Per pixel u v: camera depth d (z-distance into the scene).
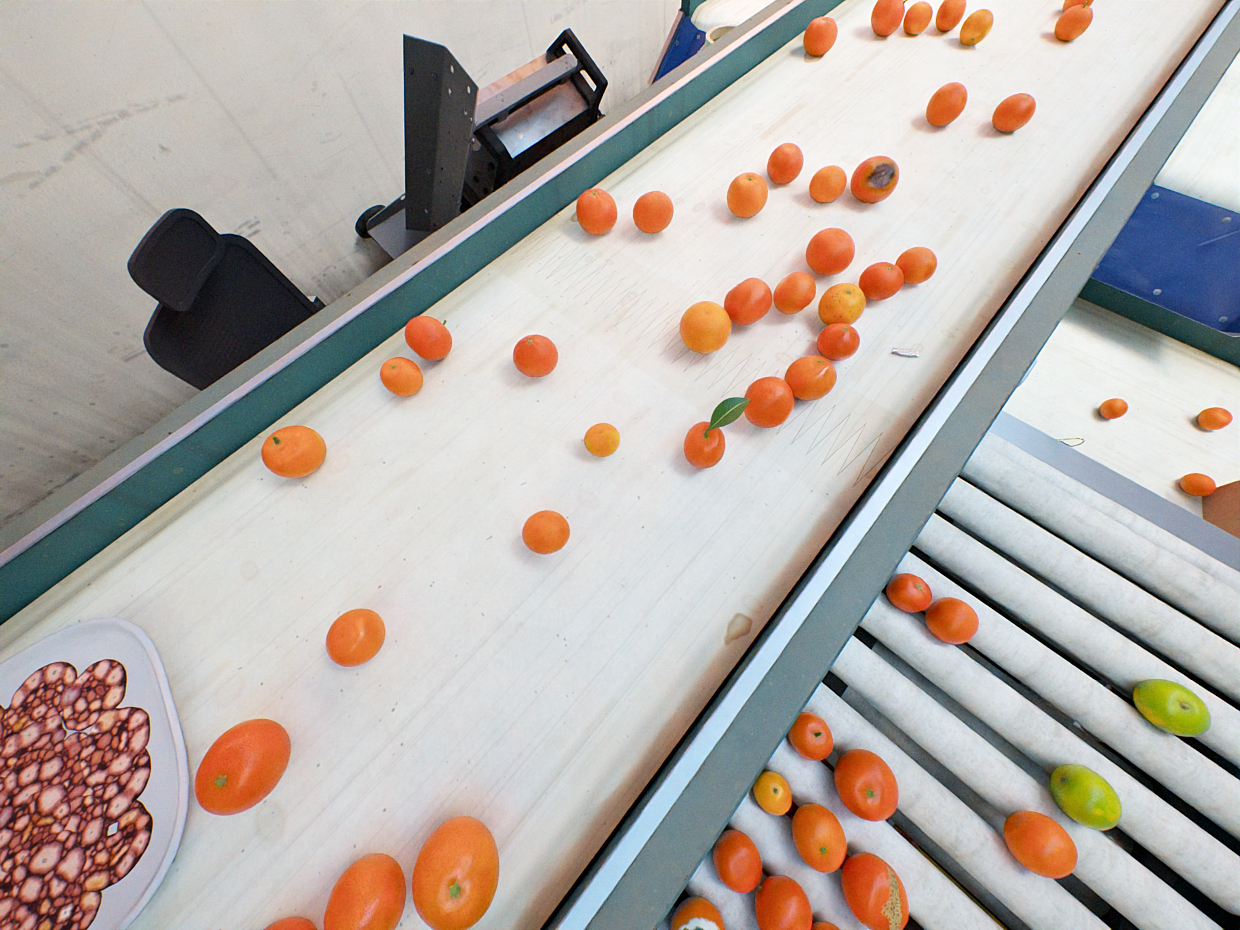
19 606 0.483
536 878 0.361
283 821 0.387
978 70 0.815
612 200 0.653
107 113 1.405
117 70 1.371
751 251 0.651
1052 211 0.649
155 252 0.911
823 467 0.499
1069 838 0.452
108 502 0.488
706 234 0.672
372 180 2.069
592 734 0.402
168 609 0.474
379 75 1.857
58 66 1.292
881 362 0.554
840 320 0.553
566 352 0.591
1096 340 1.268
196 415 0.518
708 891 0.479
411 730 0.412
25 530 0.467
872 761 0.488
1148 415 1.159
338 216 2.053
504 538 0.486
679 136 0.783
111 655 0.450
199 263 0.995
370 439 0.551
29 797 0.398
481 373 0.584
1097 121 0.731
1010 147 0.716
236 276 1.139
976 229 0.643
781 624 0.381
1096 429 1.151
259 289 1.196
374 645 0.420
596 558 0.470
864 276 0.579
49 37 1.255
